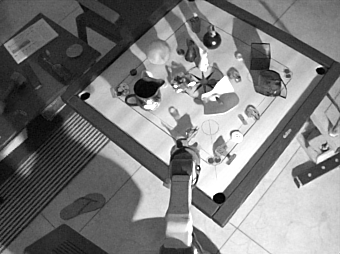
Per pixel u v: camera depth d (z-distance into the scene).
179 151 1.157
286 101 1.554
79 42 2.138
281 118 1.520
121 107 1.615
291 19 2.621
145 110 1.564
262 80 1.503
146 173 2.193
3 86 2.050
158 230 2.034
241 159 1.457
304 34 2.549
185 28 1.784
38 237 2.073
